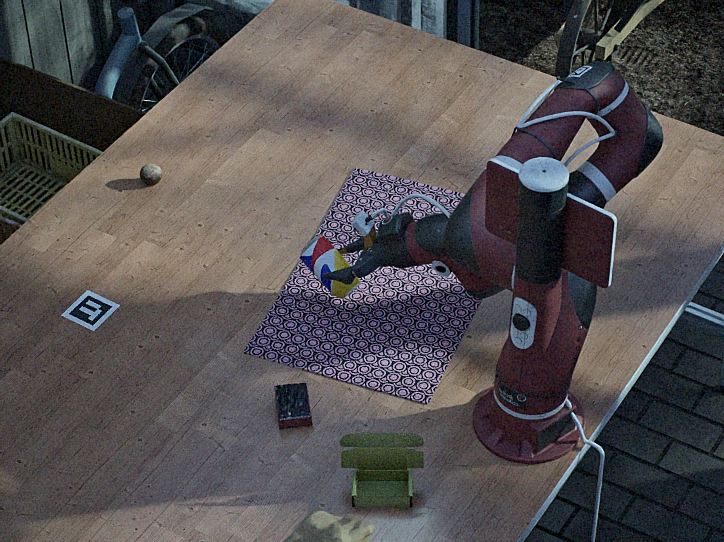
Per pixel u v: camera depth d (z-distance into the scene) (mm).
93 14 5046
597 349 3457
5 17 4693
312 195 3805
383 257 3421
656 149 3420
